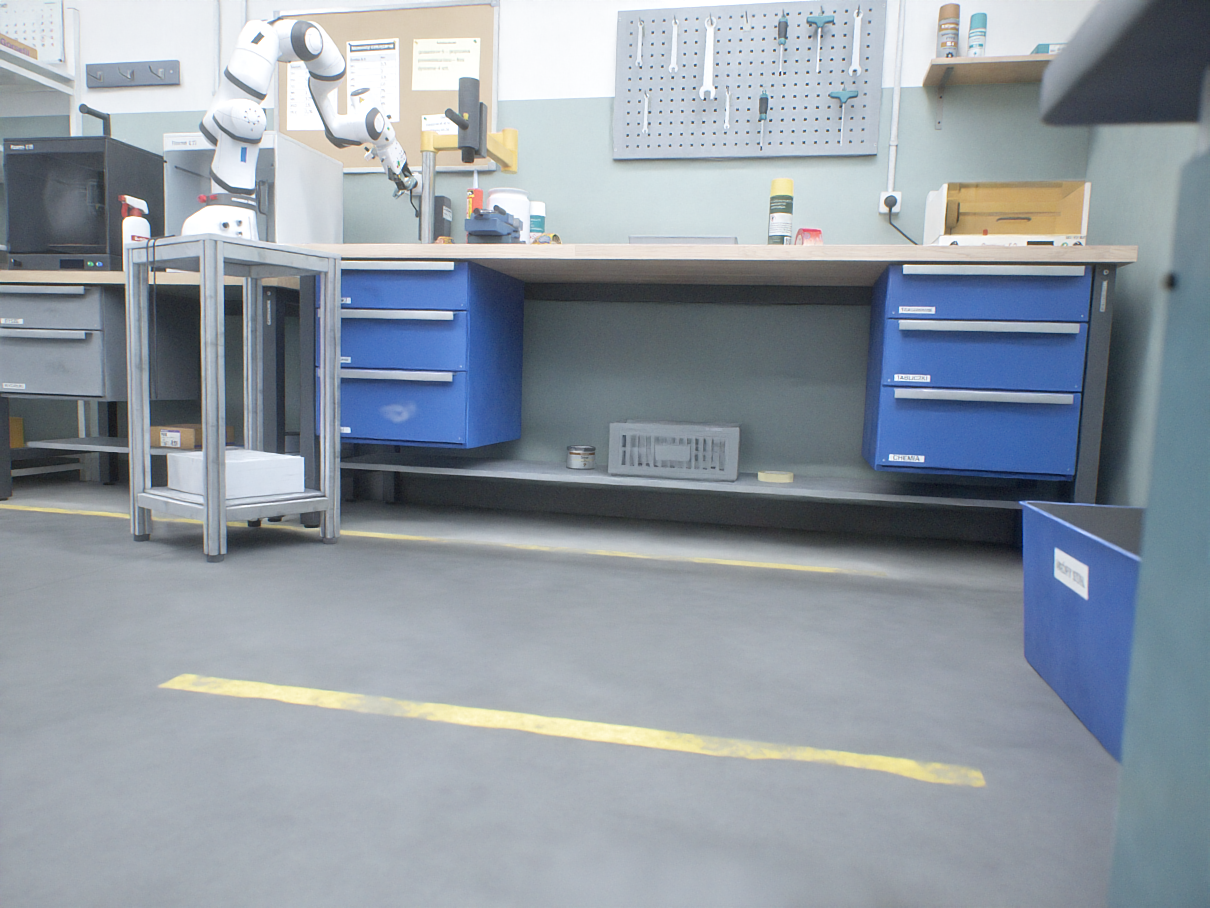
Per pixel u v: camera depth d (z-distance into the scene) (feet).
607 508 10.497
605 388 10.385
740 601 6.618
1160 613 1.773
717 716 4.323
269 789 3.417
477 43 10.280
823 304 9.561
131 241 9.469
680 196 9.991
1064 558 4.611
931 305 7.520
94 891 2.721
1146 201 7.431
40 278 9.480
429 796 3.406
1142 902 1.782
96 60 11.410
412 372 8.469
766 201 9.796
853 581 7.433
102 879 2.786
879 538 9.604
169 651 5.013
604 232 10.214
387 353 8.624
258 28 7.748
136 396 7.888
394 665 4.908
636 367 10.283
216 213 7.587
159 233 10.427
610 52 10.006
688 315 10.098
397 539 8.588
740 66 9.642
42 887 2.732
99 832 3.063
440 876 2.867
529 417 10.618
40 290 9.503
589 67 10.073
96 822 3.128
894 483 9.210
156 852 2.950
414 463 9.542
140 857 2.917
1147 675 1.819
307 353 8.825
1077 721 4.423
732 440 8.698
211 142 7.770
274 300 9.064
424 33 10.407
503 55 10.271
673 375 10.199
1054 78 2.150
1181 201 1.784
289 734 3.936
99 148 9.592
